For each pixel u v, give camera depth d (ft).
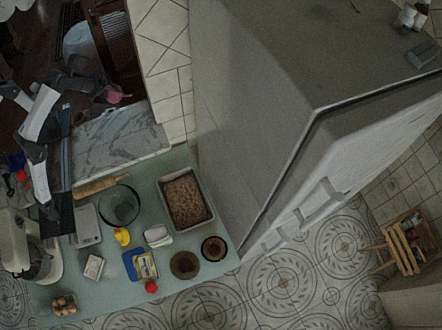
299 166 1.611
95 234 3.994
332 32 1.602
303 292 5.904
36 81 9.124
